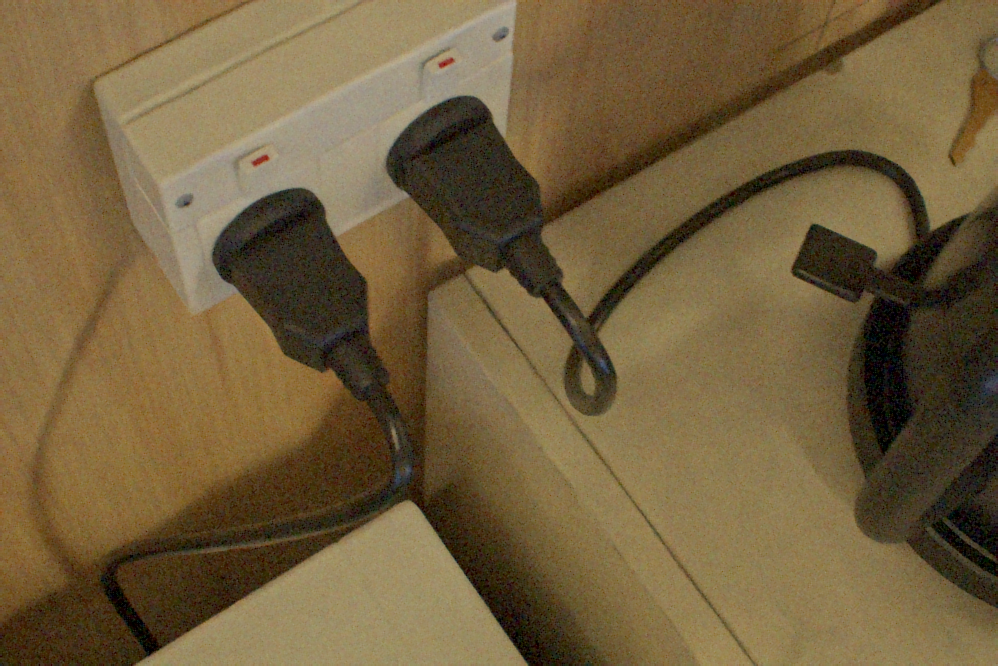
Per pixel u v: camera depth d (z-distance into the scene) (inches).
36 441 22.27
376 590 25.71
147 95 16.60
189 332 22.57
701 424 24.90
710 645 23.33
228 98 16.66
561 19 21.97
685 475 24.50
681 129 27.66
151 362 22.57
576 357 24.42
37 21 15.41
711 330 25.65
